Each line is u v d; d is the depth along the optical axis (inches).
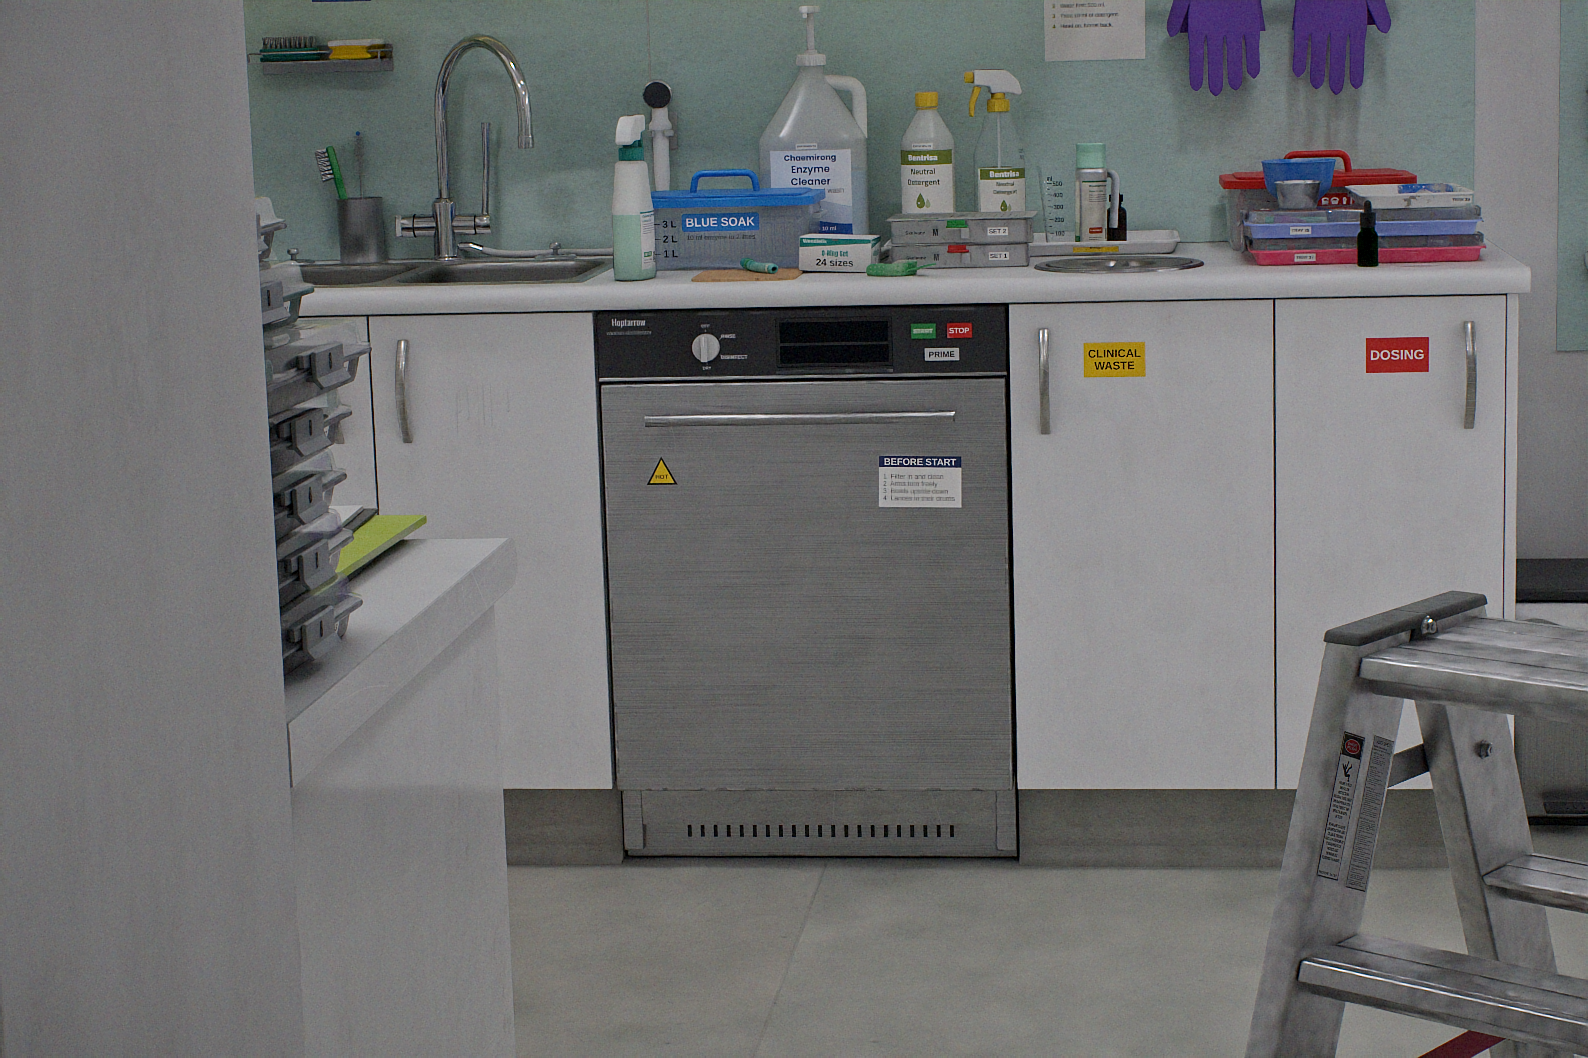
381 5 190.90
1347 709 90.69
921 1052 143.40
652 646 172.92
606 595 173.43
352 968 70.84
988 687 171.08
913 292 166.86
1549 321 186.22
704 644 172.55
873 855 176.54
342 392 172.36
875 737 172.34
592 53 189.90
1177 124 186.51
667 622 172.58
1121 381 167.17
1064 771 171.33
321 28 191.59
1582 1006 85.04
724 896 169.95
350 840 70.78
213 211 59.11
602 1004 151.83
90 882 51.88
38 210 49.77
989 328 167.50
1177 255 178.26
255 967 61.36
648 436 170.84
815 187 183.16
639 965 157.94
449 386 171.58
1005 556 169.68
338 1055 69.55
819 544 170.78
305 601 73.61
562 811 177.82
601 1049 145.16
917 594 170.63
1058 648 170.16
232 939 59.85
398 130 192.15
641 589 172.42
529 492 172.11
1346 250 168.36
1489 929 98.93
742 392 169.79
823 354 168.75
